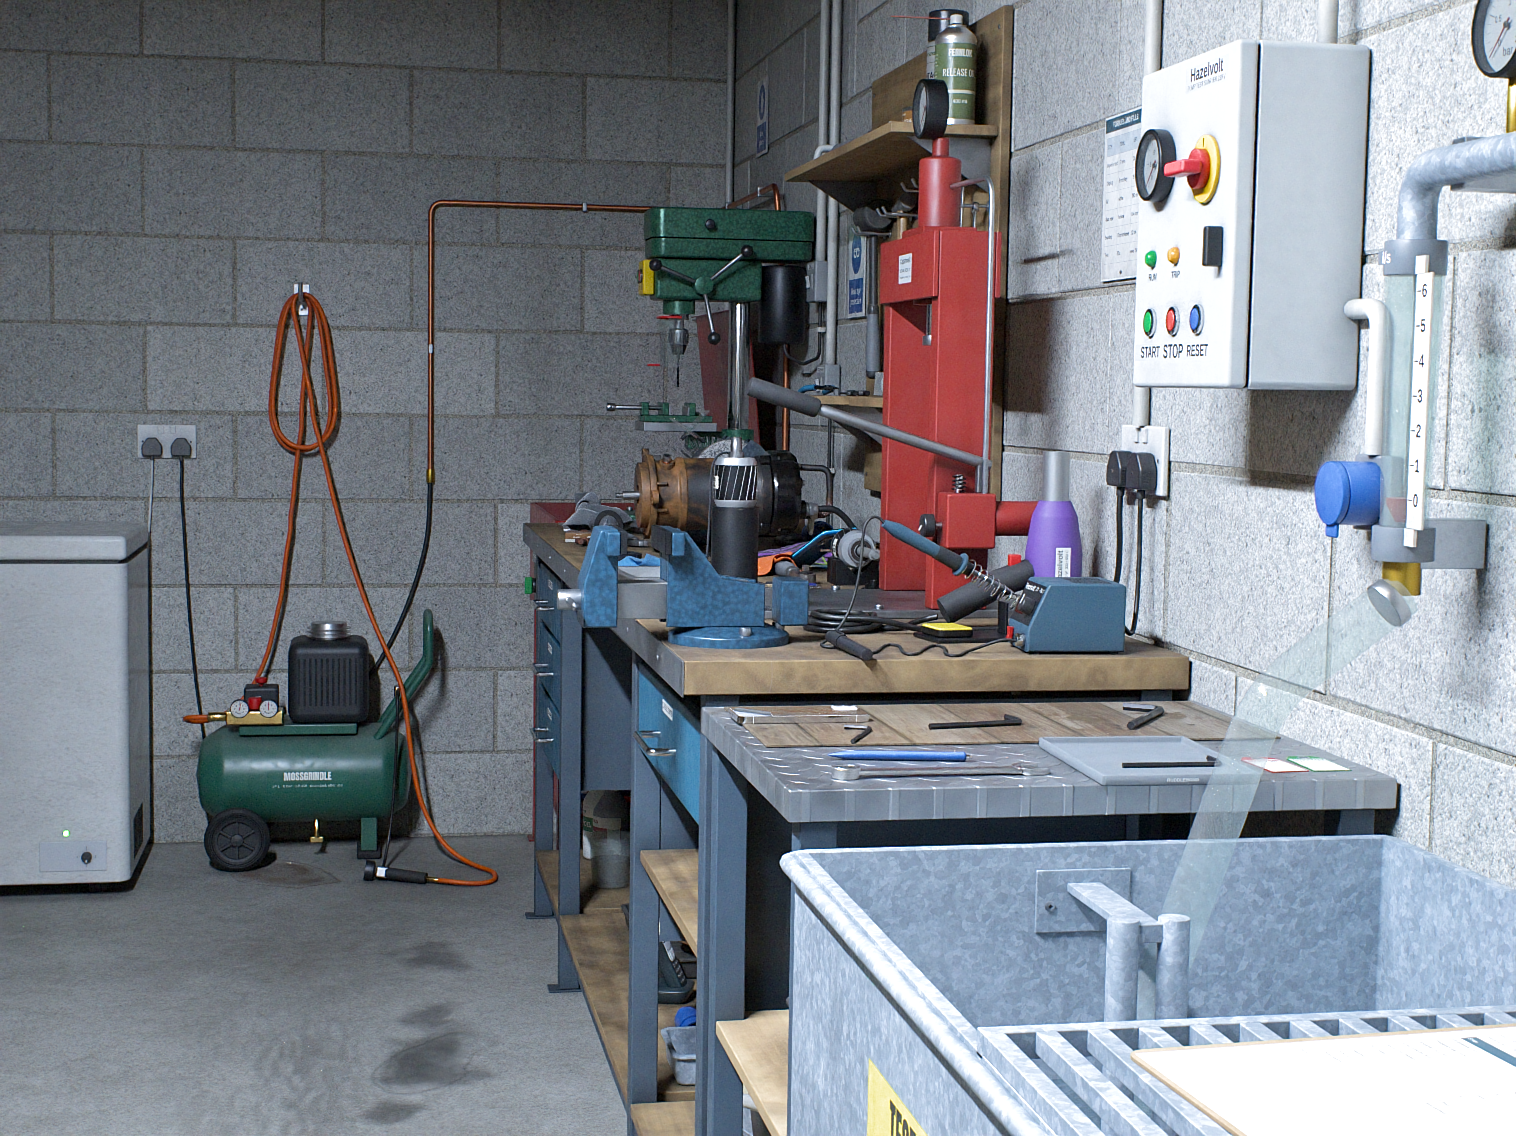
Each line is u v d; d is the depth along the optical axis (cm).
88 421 537.8
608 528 255.0
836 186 397.8
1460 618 191.3
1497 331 184.8
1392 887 196.9
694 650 250.5
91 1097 355.3
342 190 544.6
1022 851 191.9
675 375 564.7
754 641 253.1
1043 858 192.3
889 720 229.9
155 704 547.3
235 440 545.3
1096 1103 120.9
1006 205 323.2
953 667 246.8
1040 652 252.4
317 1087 362.2
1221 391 244.6
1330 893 197.9
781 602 257.7
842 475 435.7
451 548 557.7
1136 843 194.0
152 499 542.8
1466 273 190.0
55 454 537.4
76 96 530.4
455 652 560.4
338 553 552.5
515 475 559.1
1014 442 321.4
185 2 533.2
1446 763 193.7
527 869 527.2
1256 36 234.7
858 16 423.5
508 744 565.2
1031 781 196.9
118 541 482.7
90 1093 357.3
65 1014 401.3
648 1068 310.4
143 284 537.3
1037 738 219.5
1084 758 207.4
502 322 555.0
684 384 565.4
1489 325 186.1
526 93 550.9
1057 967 193.5
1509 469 182.9
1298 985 198.1
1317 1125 114.7
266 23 537.2
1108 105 281.4
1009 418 323.9
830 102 447.4
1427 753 197.1
